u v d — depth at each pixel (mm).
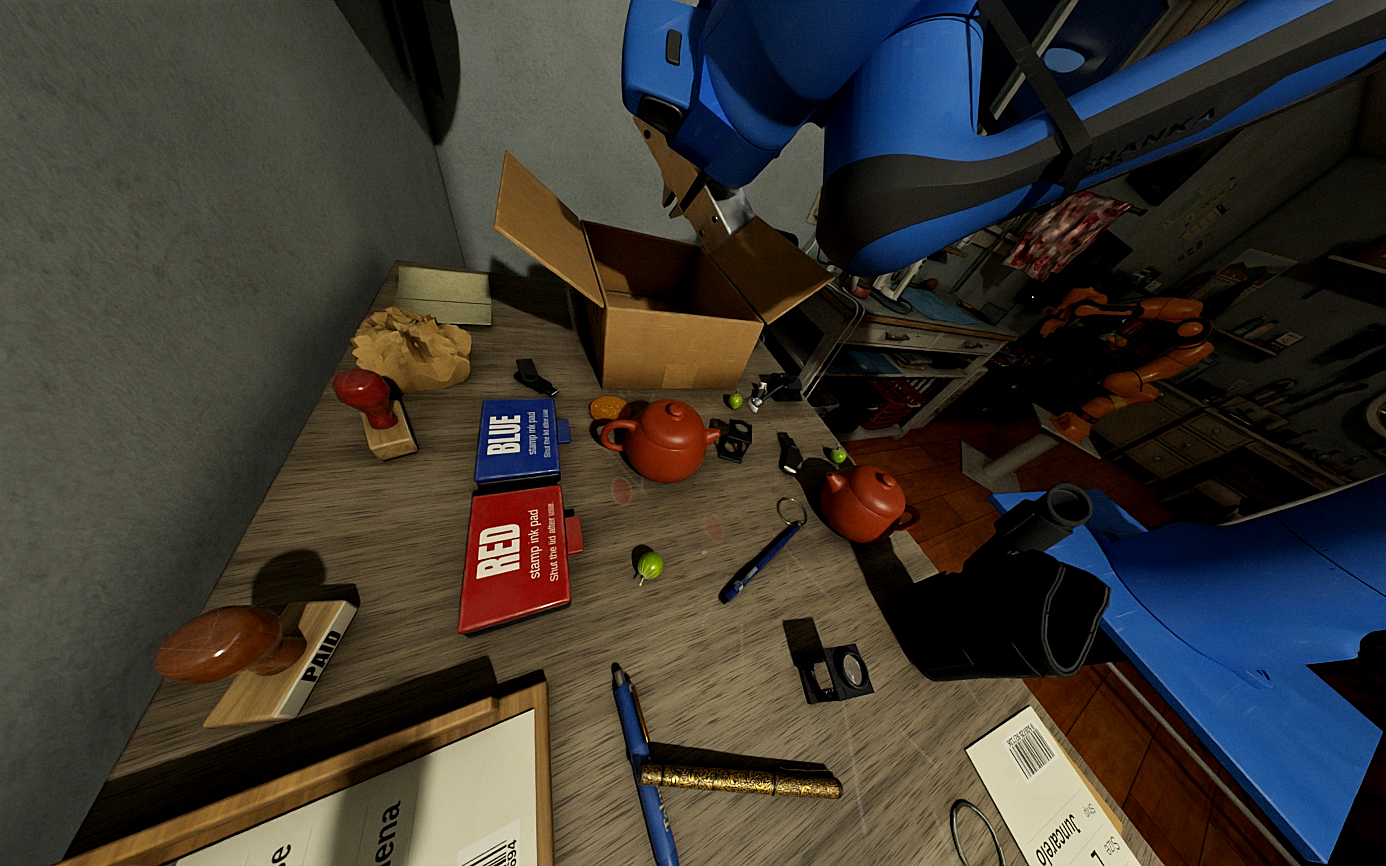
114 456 166
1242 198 2287
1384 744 997
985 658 230
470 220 877
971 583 259
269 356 262
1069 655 209
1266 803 264
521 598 211
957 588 268
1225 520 1669
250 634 135
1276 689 356
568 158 853
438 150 760
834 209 210
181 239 205
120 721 160
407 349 287
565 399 371
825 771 210
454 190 821
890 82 183
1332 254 2433
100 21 175
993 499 452
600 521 285
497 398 342
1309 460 2416
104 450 163
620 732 197
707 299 551
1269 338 2670
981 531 1816
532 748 173
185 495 196
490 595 207
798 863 183
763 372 555
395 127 543
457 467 278
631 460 311
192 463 201
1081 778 261
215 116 234
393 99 544
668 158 292
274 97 290
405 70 609
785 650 258
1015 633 217
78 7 167
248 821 136
